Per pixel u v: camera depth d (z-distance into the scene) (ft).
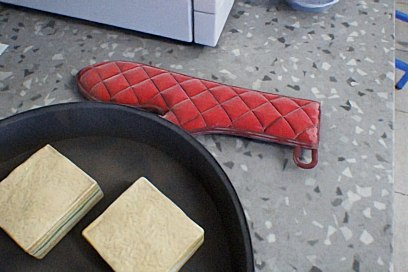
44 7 1.467
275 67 1.370
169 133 1.045
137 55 1.402
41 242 0.884
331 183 1.082
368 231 0.995
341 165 1.119
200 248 0.957
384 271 0.933
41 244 0.888
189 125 1.118
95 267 0.926
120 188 1.058
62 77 1.329
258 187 1.071
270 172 1.102
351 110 1.249
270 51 1.423
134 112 1.058
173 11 1.277
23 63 1.370
